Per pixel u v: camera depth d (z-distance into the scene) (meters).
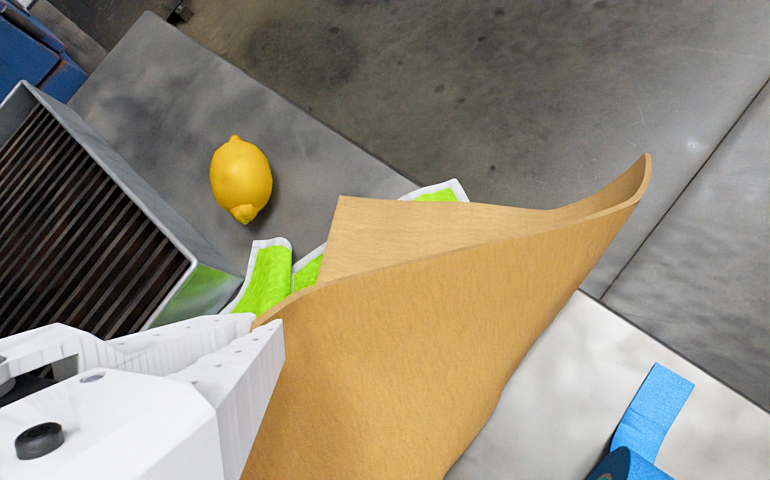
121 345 0.119
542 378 0.238
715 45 1.155
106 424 0.071
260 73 1.783
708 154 1.073
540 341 0.245
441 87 1.432
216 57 0.441
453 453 0.201
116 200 0.365
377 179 0.321
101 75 0.509
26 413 0.075
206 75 0.437
